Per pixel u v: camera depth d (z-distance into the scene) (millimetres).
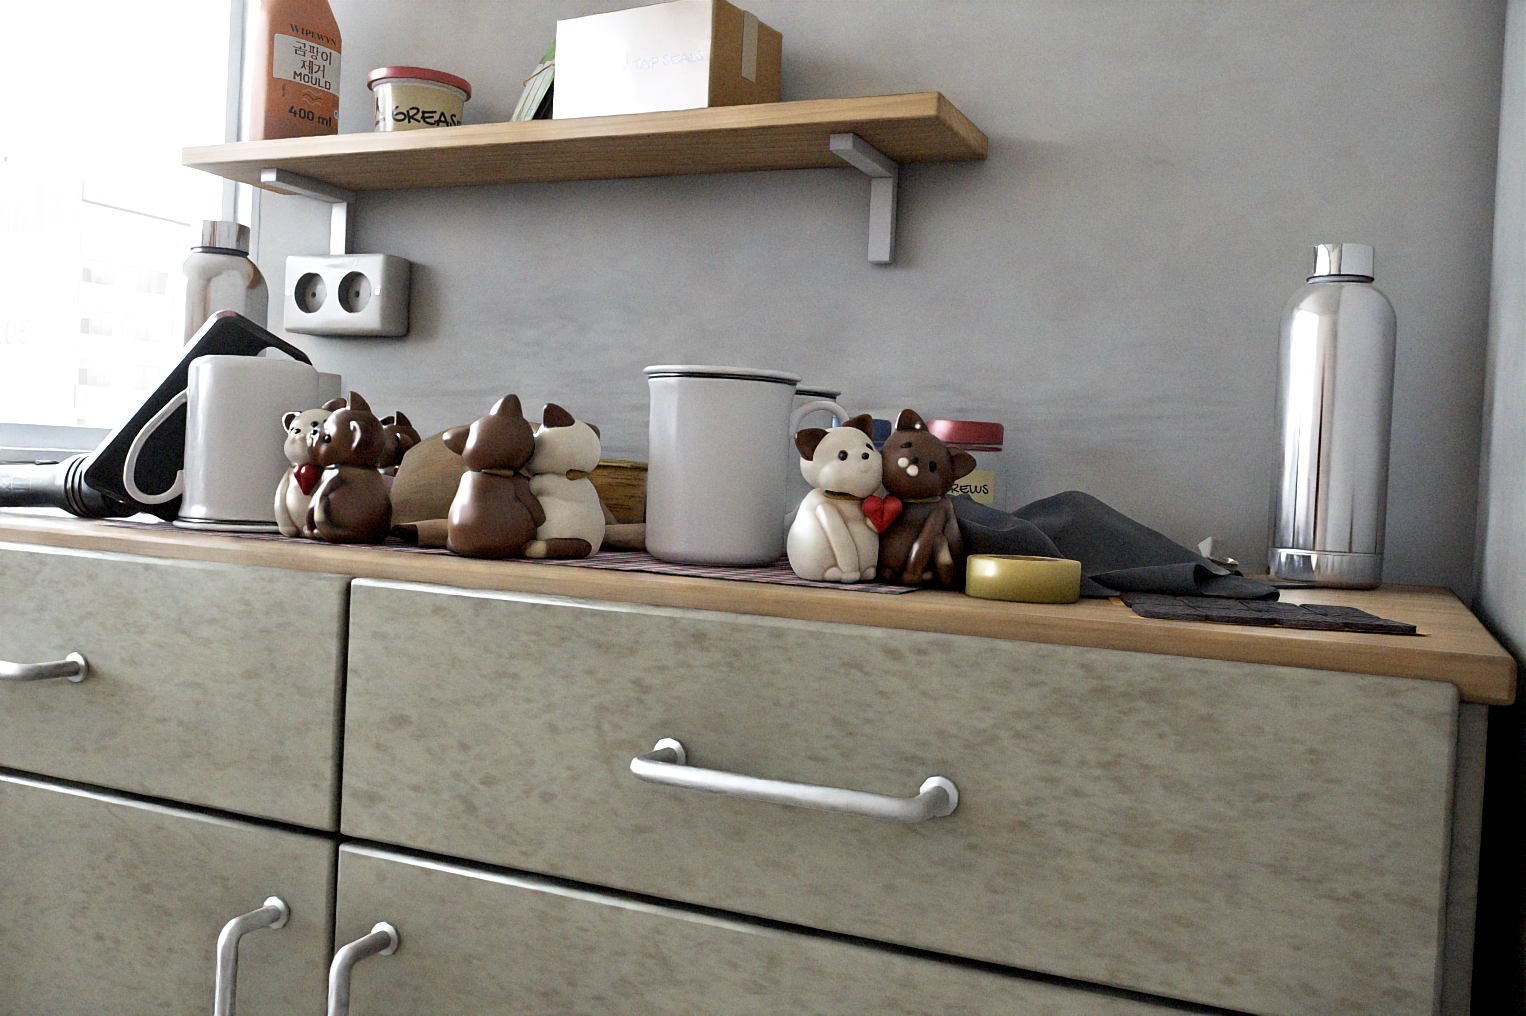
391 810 692
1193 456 982
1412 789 499
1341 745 509
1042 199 1028
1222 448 974
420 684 685
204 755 745
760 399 738
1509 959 579
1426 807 497
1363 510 829
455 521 723
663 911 628
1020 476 1034
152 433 898
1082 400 1015
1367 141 935
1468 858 509
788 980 602
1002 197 1041
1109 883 544
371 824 698
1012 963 561
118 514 918
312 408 867
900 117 933
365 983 699
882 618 597
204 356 855
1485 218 905
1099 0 1011
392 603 692
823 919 595
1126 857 542
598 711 642
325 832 725
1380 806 504
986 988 565
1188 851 532
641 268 1170
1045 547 681
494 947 666
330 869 710
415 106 1146
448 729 678
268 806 726
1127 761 542
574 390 1198
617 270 1180
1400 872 501
